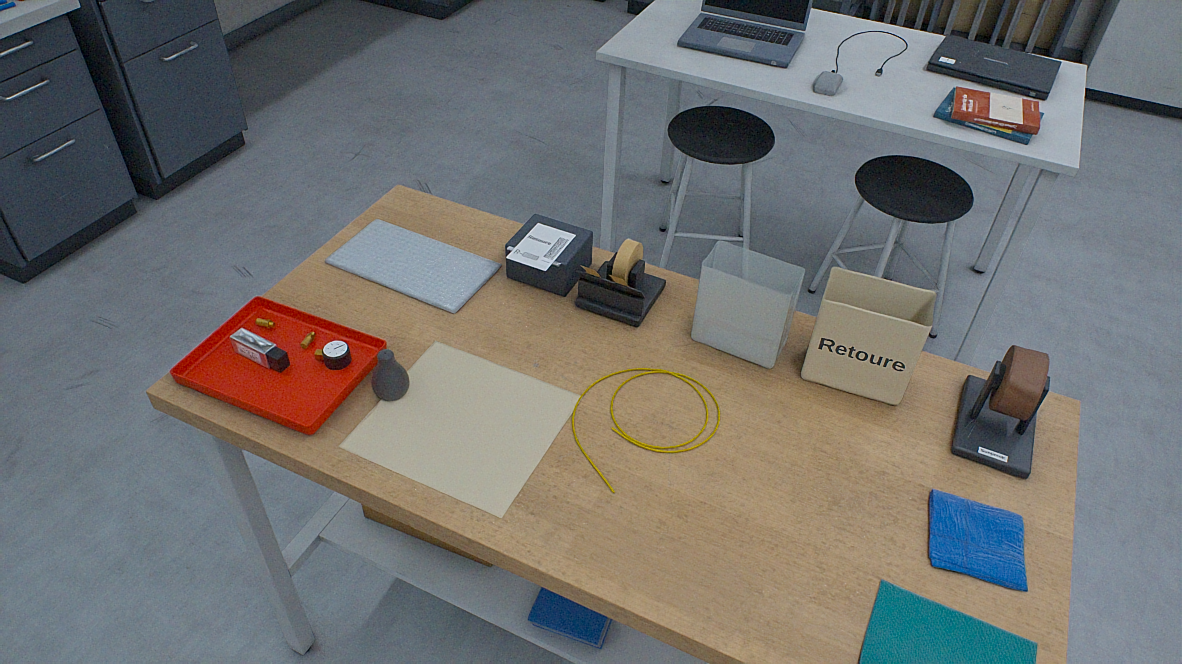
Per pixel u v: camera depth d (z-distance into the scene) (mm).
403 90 3799
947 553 1102
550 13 4508
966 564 1090
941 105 2213
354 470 1174
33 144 2543
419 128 3553
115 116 2890
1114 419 2460
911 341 1215
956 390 1335
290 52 4041
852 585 1070
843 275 1288
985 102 2187
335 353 1300
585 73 3995
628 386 1314
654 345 1385
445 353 1352
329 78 3858
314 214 3066
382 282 1477
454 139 3497
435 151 3421
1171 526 2186
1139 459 2351
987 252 2892
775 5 2520
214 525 2079
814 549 1107
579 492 1161
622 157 3442
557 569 1071
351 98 3725
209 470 2202
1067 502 1180
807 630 1022
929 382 1346
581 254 1469
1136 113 3905
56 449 2233
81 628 1870
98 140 2736
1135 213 3278
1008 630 1032
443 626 1906
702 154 2518
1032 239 3121
